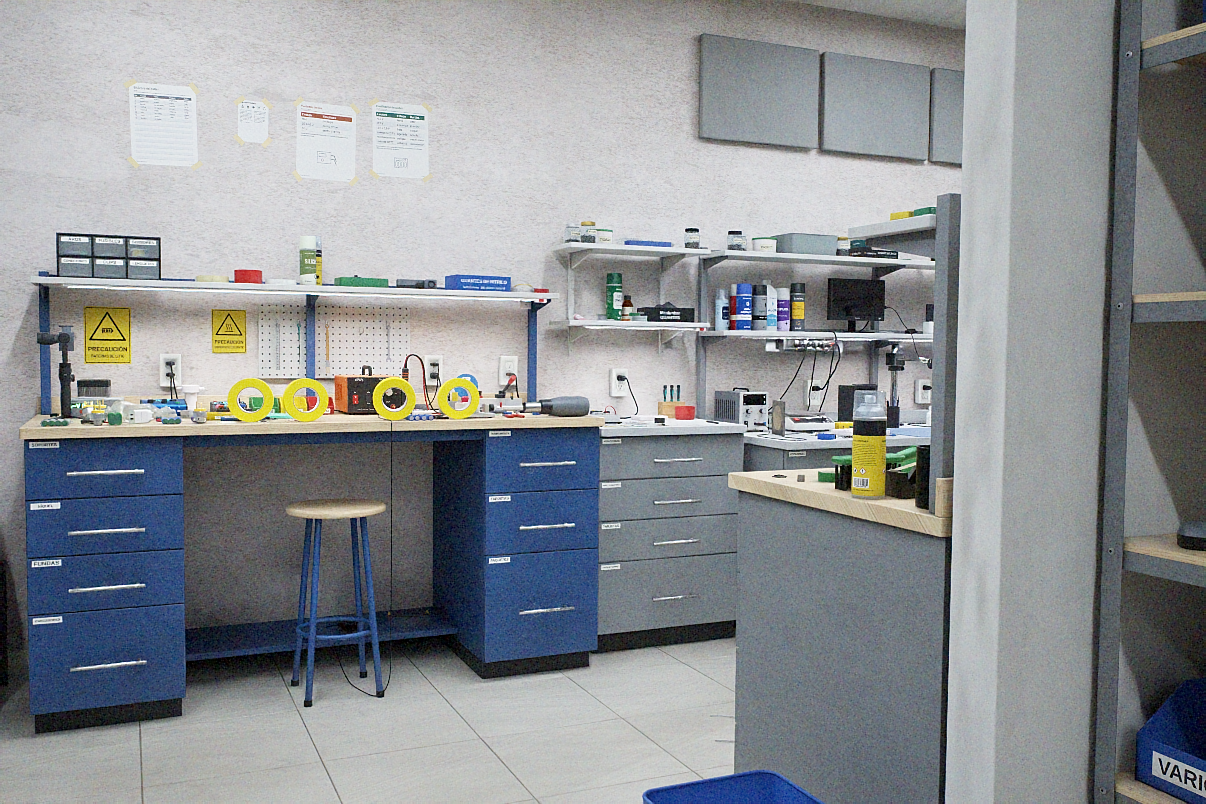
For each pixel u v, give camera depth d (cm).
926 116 506.1
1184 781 151.7
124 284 347.7
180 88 377.1
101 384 348.7
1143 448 164.5
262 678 366.4
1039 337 154.5
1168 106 162.8
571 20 435.5
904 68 499.4
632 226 451.5
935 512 165.8
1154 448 165.5
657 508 402.0
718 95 459.9
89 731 314.6
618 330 451.4
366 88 403.5
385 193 408.4
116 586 309.7
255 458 394.1
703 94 457.0
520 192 430.5
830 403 497.7
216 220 384.3
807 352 491.0
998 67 152.7
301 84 393.8
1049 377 155.8
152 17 372.3
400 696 349.0
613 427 393.7
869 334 470.3
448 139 417.3
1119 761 165.9
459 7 416.4
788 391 487.8
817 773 197.0
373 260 407.9
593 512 375.1
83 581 309.9
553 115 434.5
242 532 393.6
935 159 509.6
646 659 393.3
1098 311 159.1
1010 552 154.4
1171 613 169.0
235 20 383.4
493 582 361.3
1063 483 158.0
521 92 428.5
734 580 417.5
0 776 281.1
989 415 155.2
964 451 159.9
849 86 487.3
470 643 376.1
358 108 402.6
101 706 313.7
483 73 421.7
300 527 402.0
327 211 400.0
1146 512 165.5
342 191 401.8
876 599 180.8
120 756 295.7
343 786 276.8
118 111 369.5
